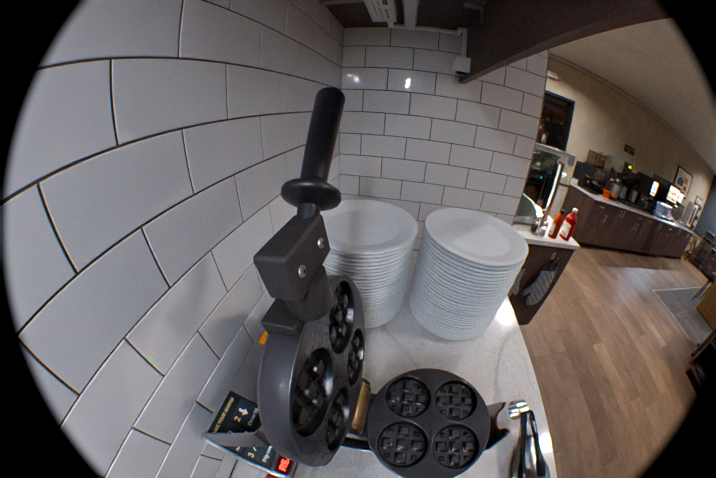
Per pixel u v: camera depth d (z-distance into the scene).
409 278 0.763
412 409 0.277
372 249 0.443
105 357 0.085
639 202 2.202
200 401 0.195
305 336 0.133
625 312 1.389
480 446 0.204
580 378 0.965
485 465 0.245
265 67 0.276
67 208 0.064
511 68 0.528
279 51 0.295
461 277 0.433
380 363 0.481
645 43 0.551
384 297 0.515
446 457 0.202
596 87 1.921
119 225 0.116
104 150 0.091
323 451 0.130
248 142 0.289
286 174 0.425
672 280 1.641
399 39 0.551
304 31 0.346
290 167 0.437
